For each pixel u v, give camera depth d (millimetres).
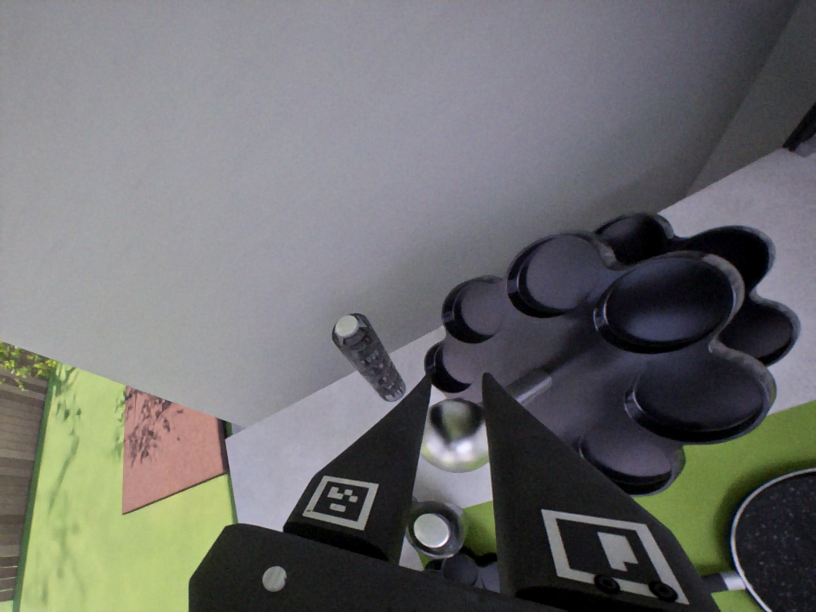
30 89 403
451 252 826
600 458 188
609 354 157
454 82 489
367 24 411
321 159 561
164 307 802
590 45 467
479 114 538
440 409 154
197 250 677
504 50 460
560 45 462
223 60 419
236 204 605
